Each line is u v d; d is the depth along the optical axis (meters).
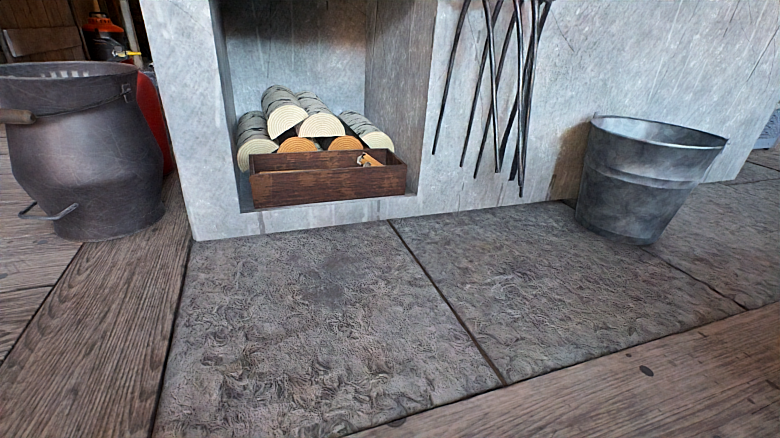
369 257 0.808
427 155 0.919
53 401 0.472
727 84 1.176
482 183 1.023
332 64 1.233
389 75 1.064
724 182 1.420
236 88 1.167
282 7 1.109
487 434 0.469
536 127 0.992
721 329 0.671
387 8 1.023
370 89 1.242
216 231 0.824
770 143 1.895
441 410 0.494
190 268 0.738
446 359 0.572
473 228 0.956
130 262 0.738
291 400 0.496
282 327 0.611
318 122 0.968
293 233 0.878
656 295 0.751
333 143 1.018
